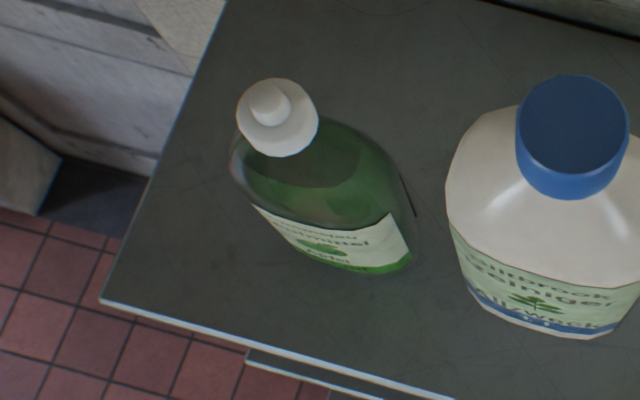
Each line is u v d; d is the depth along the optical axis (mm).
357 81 590
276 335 543
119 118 1956
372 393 828
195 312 546
